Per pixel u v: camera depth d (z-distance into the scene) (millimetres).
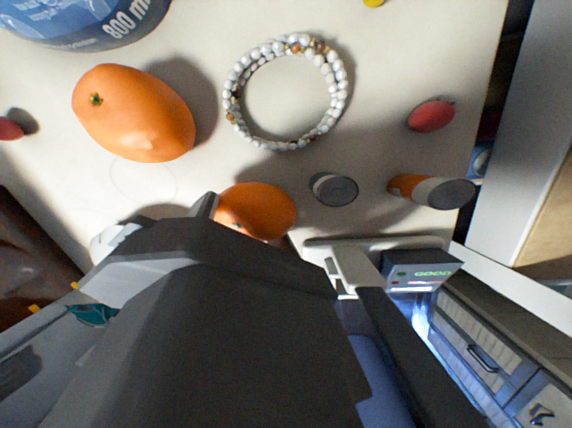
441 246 149
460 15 95
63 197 174
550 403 636
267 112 125
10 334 1105
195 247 51
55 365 1254
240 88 116
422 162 133
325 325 68
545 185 110
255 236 124
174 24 106
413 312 1426
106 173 158
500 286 149
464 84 109
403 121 121
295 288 73
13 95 132
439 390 56
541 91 102
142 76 92
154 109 93
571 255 129
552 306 118
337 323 75
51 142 148
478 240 161
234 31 105
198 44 110
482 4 93
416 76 109
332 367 53
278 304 59
